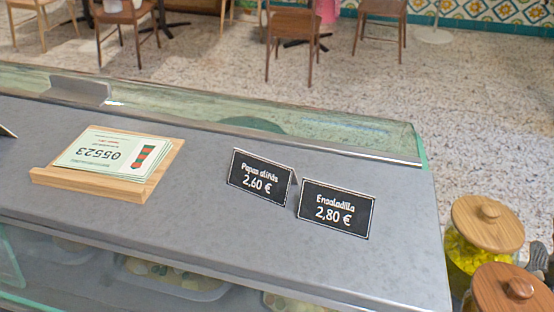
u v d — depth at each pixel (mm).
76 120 526
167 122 524
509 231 717
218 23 4288
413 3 4237
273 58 3563
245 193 416
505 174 2291
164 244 361
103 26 4172
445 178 2255
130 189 398
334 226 376
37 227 397
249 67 3405
